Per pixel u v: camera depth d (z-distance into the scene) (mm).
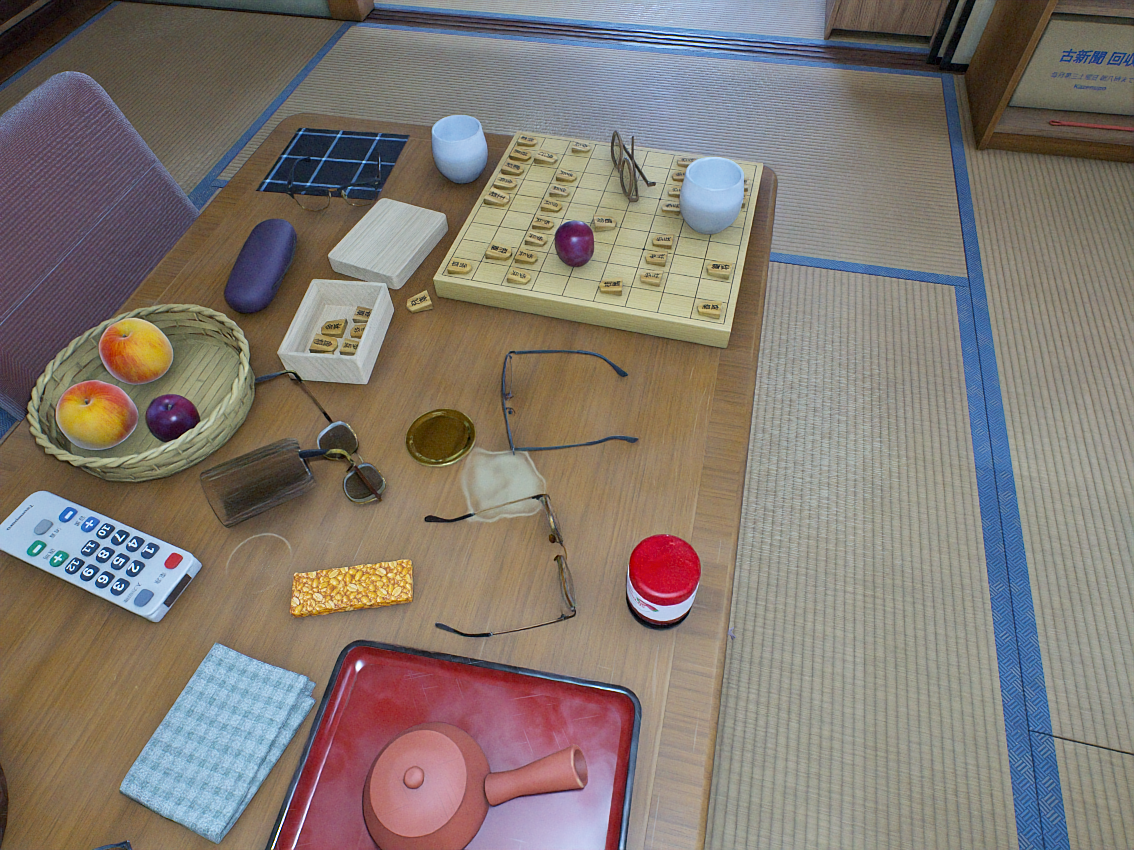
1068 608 1136
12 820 599
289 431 836
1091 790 981
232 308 964
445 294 957
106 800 606
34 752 631
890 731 1034
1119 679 1068
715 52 2236
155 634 693
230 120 2081
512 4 2479
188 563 712
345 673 652
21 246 996
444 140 1048
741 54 2223
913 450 1324
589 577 715
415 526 755
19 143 996
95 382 795
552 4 2470
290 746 628
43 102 1036
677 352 892
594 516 756
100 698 658
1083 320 1507
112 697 658
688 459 796
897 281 1595
